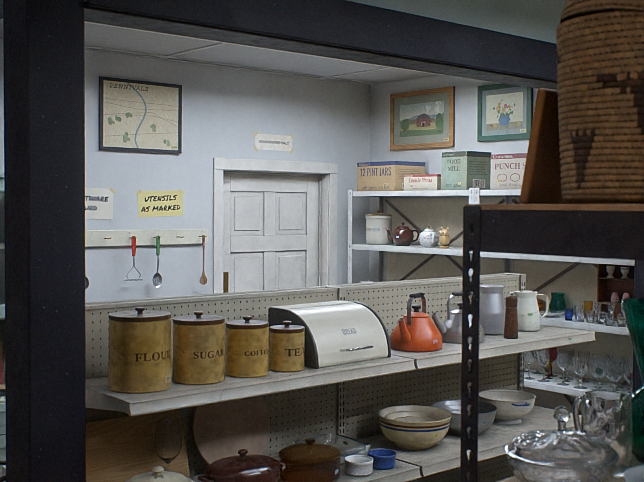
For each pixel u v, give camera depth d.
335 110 6.149
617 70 1.361
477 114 5.608
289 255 6.045
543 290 5.270
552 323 4.849
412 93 6.018
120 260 5.127
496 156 5.132
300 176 6.073
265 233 5.895
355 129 6.274
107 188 5.061
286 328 2.799
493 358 3.904
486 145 5.589
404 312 3.536
